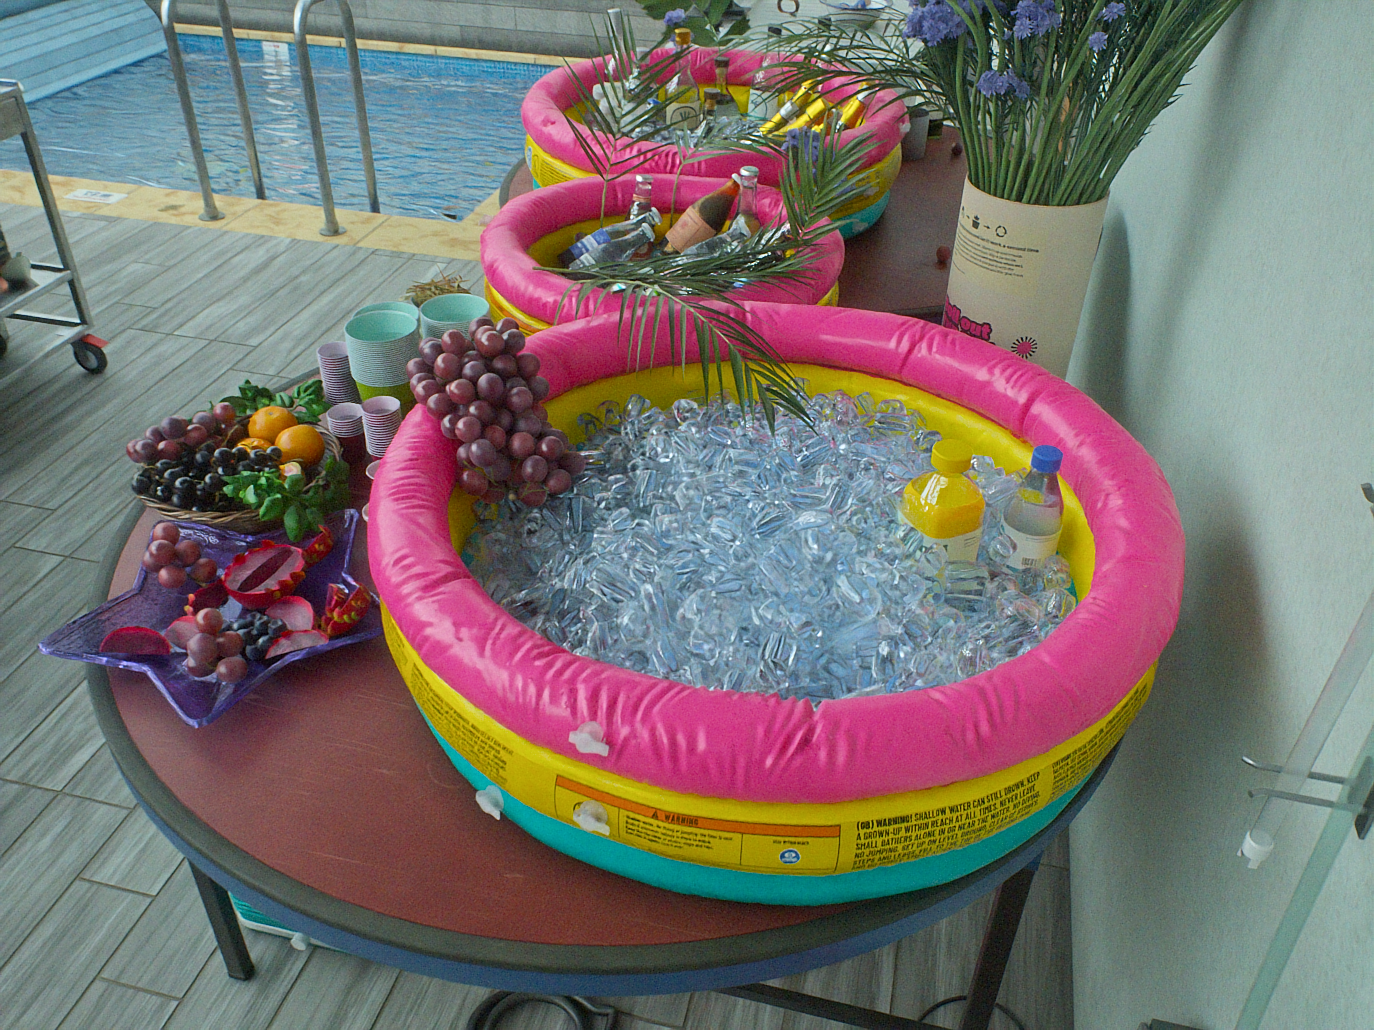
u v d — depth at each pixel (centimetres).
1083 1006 169.6
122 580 139.8
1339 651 94.9
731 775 89.6
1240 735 117.0
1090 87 154.1
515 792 101.3
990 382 140.5
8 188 455.0
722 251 173.7
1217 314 155.8
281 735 119.5
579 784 96.8
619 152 210.9
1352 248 107.4
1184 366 171.0
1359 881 84.4
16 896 189.3
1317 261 117.0
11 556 263.0
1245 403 135.0
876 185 225.7
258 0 663.2
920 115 275.3
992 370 140.7
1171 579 107.7
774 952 100.0
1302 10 138.3
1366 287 102.2
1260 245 139.7
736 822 93.6
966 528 123.7
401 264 401.5
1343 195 112.4
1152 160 231.7
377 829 109.8
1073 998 177.4
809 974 179.9
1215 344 154.2
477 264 402.6
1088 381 272.9
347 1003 174.7
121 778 210.0
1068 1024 173.9
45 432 306.9
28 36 598.2
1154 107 164.6
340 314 368.3
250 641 127.4
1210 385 153.2
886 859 96.4
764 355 144.0
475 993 176.4
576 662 96.1
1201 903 121.0
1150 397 193.3
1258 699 113.3
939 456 120.8
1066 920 188.8
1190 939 122.9
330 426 158.5
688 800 94.0
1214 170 172.4
